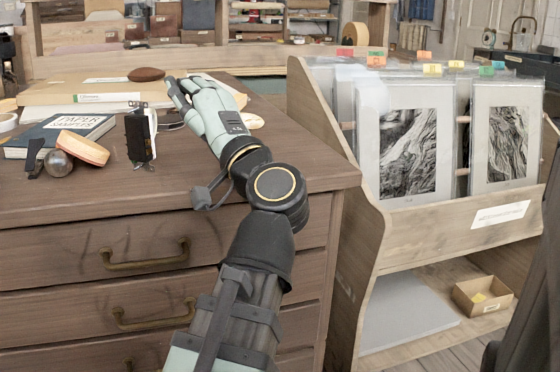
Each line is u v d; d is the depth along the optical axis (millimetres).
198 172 619
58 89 980
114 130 793
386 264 987
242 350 375
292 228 515
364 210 934
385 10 1611
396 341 1244
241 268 443
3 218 489
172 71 1203
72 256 555
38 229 524
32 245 529
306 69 1162
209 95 577
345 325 1076
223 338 393
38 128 719
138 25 3133
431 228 972
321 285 725
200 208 494
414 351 1233
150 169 610
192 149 707
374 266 917
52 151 567
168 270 615
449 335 1294
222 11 1416
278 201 479
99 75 1149
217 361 373
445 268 1645
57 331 591
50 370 613
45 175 589
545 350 191
